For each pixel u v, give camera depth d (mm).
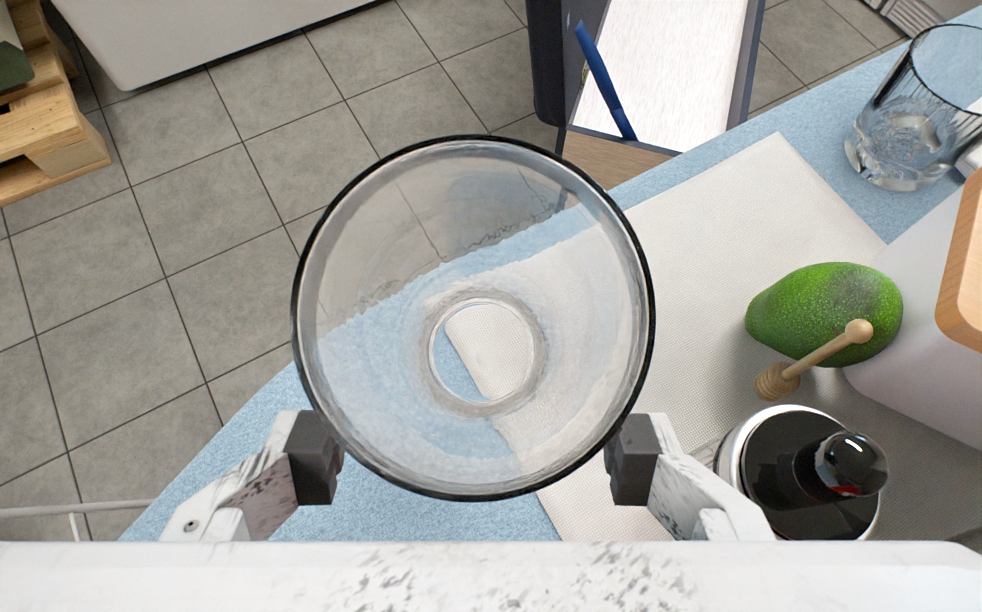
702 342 404
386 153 1553
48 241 1421
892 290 320
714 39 1282
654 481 140
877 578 100
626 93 1211
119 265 1398
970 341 295
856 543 107
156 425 1244
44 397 1263
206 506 118
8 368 1288
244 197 1486
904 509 361
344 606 92
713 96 1214
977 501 363
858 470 214
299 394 383
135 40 1468
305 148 1554
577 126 1068
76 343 1315
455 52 1711
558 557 102
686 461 135
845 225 445
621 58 1252
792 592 97
